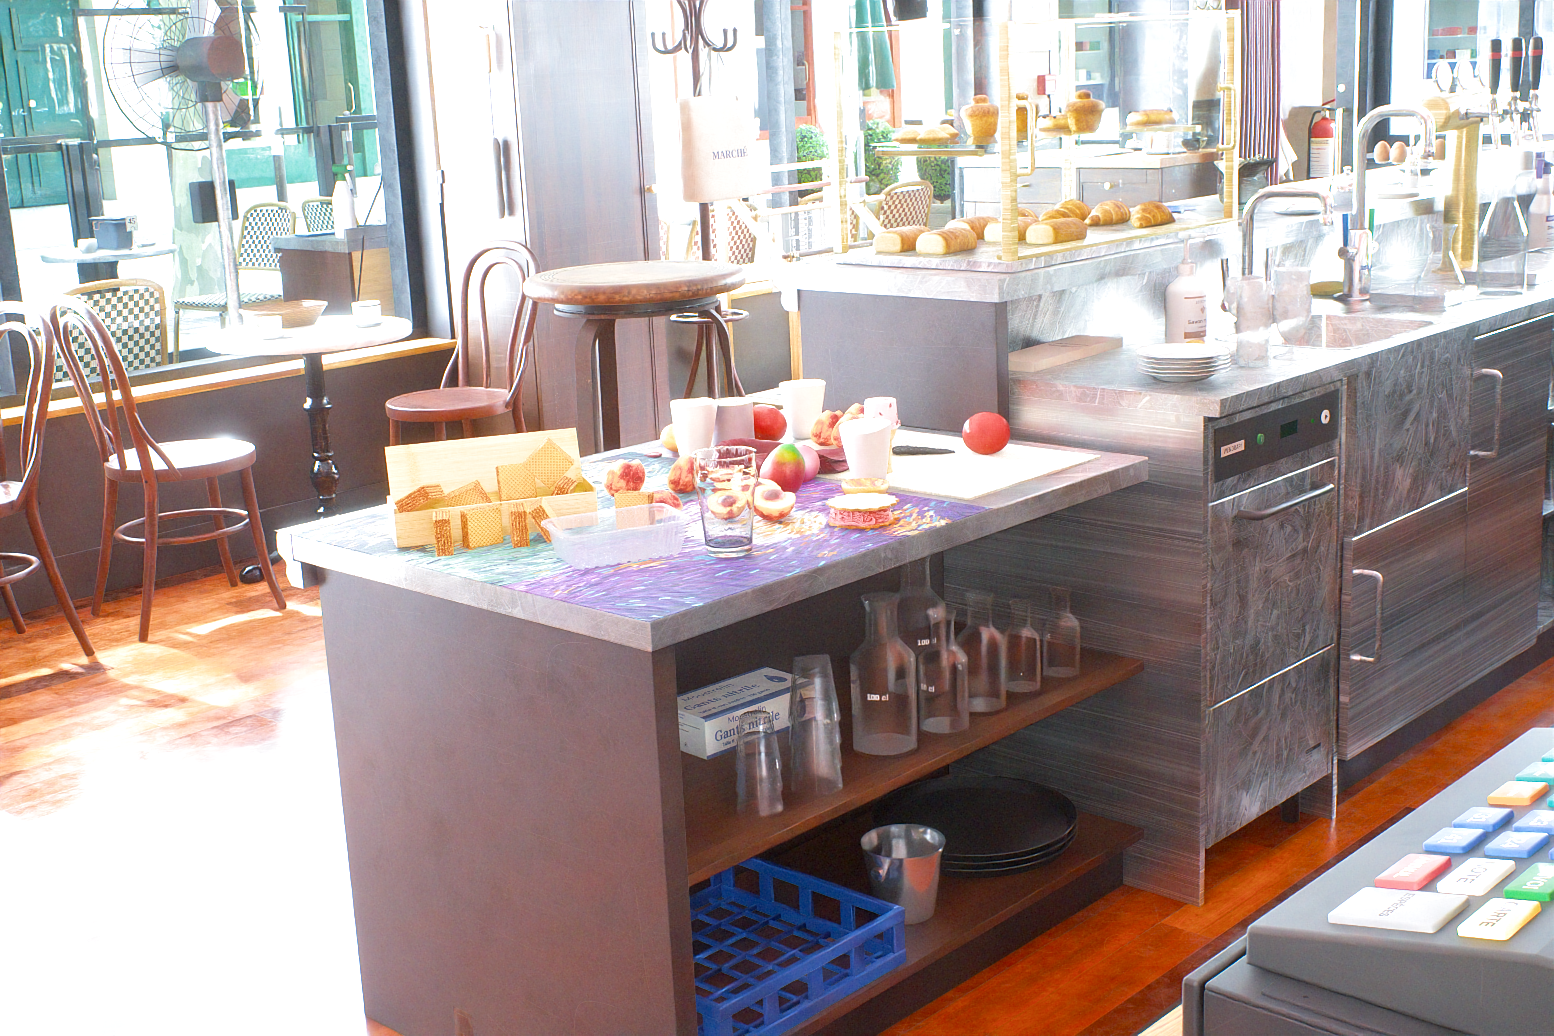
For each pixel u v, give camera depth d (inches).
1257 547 129.37
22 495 190.94
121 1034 119.44
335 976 125.81
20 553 216.10
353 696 113.59
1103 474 119.99
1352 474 137.05
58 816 155.70
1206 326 142.54
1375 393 137.50
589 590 98.20
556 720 100.28
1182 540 124.89
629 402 258.16
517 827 104.71
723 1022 102.61
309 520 243.00
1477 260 185.28
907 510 112.07
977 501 113.62
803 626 128.98
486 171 244.66
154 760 167.56
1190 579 125.08
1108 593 129.85
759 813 105.93
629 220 253.91
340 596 112.32
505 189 242.78
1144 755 130.54
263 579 226.48
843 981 110.17
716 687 119.40
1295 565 133.74
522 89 237.66
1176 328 142.02
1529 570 163.25
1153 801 130.81
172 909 137.17
